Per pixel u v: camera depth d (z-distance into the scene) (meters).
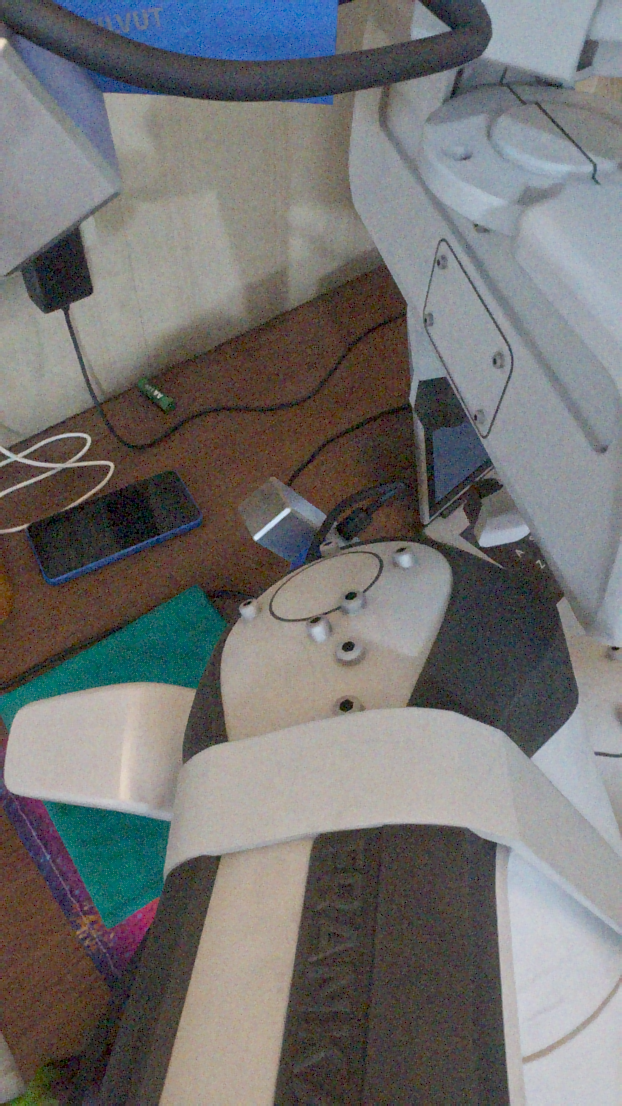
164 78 0.097
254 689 0.163
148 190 0.670
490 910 0.115
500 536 0.237
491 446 0.192
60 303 0.623
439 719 0.133
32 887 0.513
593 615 0.158
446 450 0.634
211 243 0.757
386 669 0.151
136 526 0.680
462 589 0.165
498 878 0.127
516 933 0.161
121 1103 0.102
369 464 0.745
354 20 0.686
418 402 0.265
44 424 0.774
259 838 0.128
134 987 0.121
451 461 0.648
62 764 0.294
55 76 0.101
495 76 0.185
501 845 0.134
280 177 0.757
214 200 0.724
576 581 0.164
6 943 0.492
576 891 0.142
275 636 0.171
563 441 0.158
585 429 0.152
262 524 0.352
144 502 0.696
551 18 0.109
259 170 0.735
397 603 0.164
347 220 0.863
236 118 0.678
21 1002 0.473
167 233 0.715
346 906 0.111
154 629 0.625
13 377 0.711
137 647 0.616
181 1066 0.104
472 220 0.159
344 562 0.187
